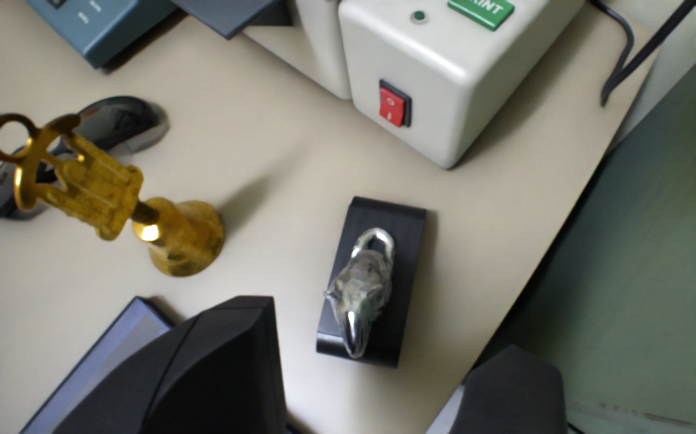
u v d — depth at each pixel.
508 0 0.203
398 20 0.192
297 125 0.289
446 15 0.195
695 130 0.248
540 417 0.079
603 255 0.275
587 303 0.241
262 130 0.285
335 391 0.217
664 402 0.113
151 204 0.212
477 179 0.279
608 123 0.307
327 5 0.204
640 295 0.179
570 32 0.347
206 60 0.310
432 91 0.202
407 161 0.281
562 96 0.315
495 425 0.075
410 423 0.212
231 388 0.096
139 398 0.069
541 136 0.297
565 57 0.333
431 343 0.232
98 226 0.168
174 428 0.074
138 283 0.233
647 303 0.167
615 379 0.149
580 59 0.334
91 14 0.283
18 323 0.216
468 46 0.187
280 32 0.262
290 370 0.220
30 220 0.244
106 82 0.297
